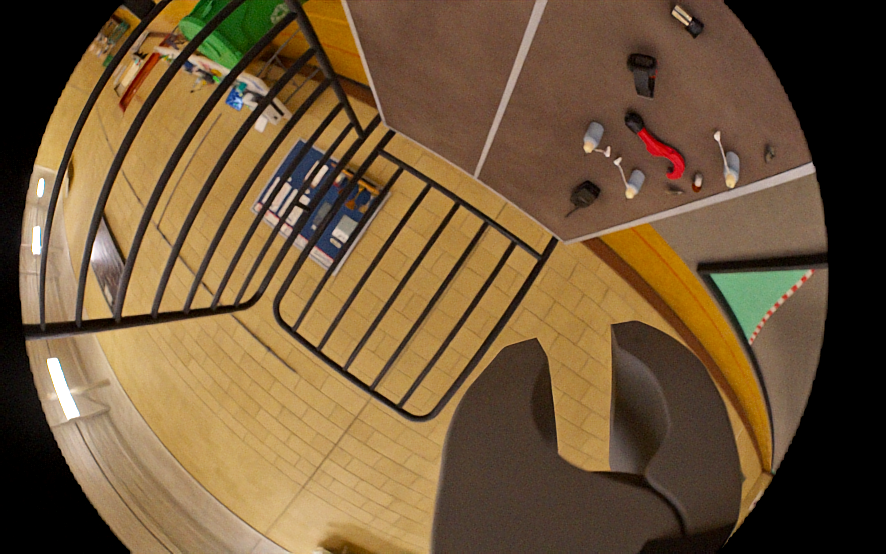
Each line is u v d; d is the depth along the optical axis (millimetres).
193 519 2620
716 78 174
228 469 2670
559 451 2541
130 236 2810
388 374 2625
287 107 2733
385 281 2645
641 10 186
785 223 527
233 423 2676
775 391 1151
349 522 2599
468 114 787
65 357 2218
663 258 1937
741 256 1057
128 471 2168
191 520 2558
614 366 94
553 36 354
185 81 2847
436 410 1230
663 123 348
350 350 2643
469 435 67
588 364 2554
